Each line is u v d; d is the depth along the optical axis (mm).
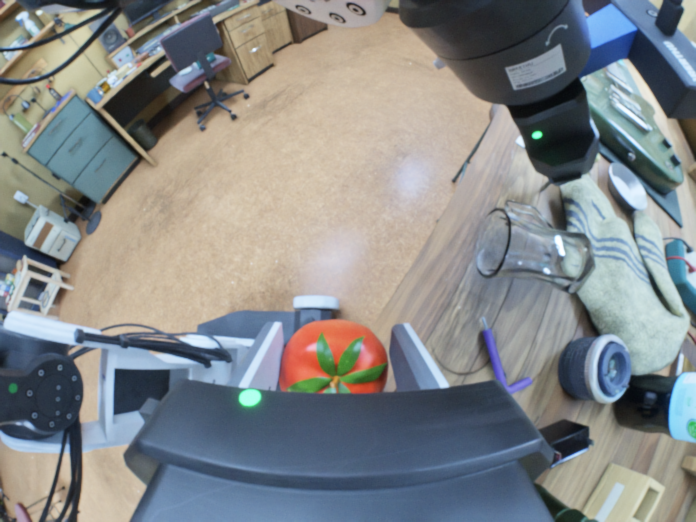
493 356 180
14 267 907
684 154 255
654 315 131
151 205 1481
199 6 1406
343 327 114
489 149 271
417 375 77
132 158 1580
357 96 1665
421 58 1871
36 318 154
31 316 156
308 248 1231
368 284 1138
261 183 1418
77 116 982
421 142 1432
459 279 216
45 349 150
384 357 111
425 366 80
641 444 113
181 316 1158
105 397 204
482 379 182
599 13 52
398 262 1163
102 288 1278
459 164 1348
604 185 239
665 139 195
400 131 1481
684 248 153
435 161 1367
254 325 944
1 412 69
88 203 1616
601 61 68
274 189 1390
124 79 1007
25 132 817
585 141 102
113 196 1604
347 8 60
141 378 296
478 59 80
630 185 224
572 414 153
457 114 1521
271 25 1826
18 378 100
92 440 167
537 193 242
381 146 1441
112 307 1216
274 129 1600
